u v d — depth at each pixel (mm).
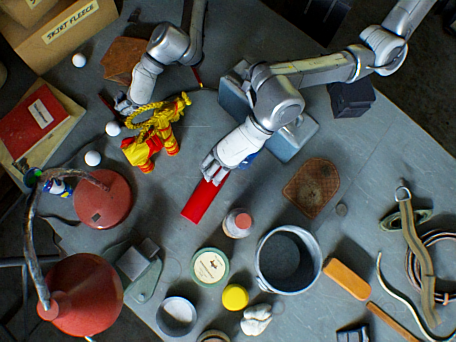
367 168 847
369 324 705
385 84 2032
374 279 761
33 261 340
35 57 800
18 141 787
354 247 783
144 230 769
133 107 743
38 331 1481
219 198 803
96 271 433
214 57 920
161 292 729
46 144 801
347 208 812
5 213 1509
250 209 799
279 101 539
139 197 792
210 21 958
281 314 728
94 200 748
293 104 543
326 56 645
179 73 899
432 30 2219
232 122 864
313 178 826
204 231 777
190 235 773
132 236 764
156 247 696
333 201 816
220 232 779
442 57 2146
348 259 774
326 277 759
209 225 782
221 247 768
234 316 722
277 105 540
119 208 756
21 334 1466
